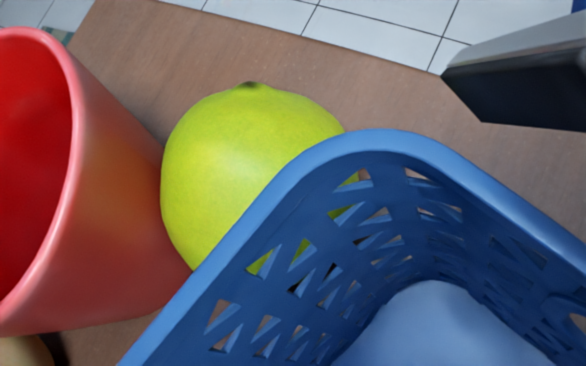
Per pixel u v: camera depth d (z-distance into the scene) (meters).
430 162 0.077
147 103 0.253
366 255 0.131
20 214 0.218
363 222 0.115
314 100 0.221
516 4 0.982
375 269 0.145
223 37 0.249
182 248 0.161
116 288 0.162
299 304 0.120
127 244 0.157
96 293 0.153
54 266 0.127
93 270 0.145
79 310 0.153
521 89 0.051
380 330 0.176
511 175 0.183
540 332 0.133
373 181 0.096
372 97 0.212
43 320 0.141
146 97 0.255
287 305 0.116
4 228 0.209
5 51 0.168
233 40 0.246
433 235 0.123
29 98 0.193
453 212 0.100
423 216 0.114
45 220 0.230
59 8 1.497
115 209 0.147
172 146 0.158
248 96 0.161
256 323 0.109
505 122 0.063
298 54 0.231
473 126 0.193
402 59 1.034
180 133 0.157
